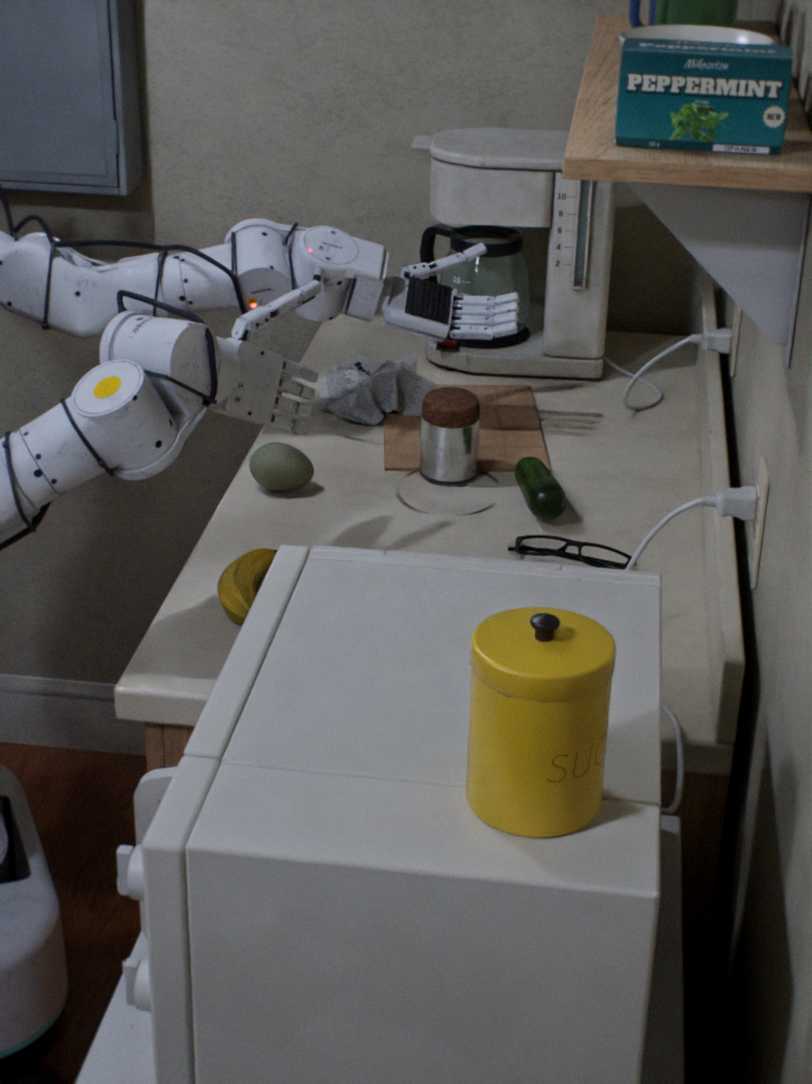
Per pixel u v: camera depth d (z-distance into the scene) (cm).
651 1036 131.9
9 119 258.4
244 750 119.7
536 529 199.5
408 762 118.8
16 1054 215.0
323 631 135.4
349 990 112.9
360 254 213.0
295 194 267.4
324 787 115.8
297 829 111.4
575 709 107.0
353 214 267.6
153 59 261.2
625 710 125.6
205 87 262.0
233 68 260.1
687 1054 152.9
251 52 258.7
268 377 183.0
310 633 135.1
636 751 120.7
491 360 243.6
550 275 237.9
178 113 264.4
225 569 182.6
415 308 215.3
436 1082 115.4
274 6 255.3
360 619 137.3
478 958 110.3
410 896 108.8
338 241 213.4
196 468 290.8
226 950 112.8
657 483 212.2
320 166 264.9
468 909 108.6
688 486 211.6
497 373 244.5
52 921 215.9
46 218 274.8
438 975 111.3
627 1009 110.4
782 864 128.6
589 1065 112.9
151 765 170.3
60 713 315.0
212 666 169.4
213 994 114.7
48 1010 217.1
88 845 291.3
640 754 120.3
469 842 110.5
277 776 116.9
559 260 236.3
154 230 273.2
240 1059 116.9
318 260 210.0
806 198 145.6
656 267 264.6
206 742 120.9
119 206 272.3
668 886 148.8
